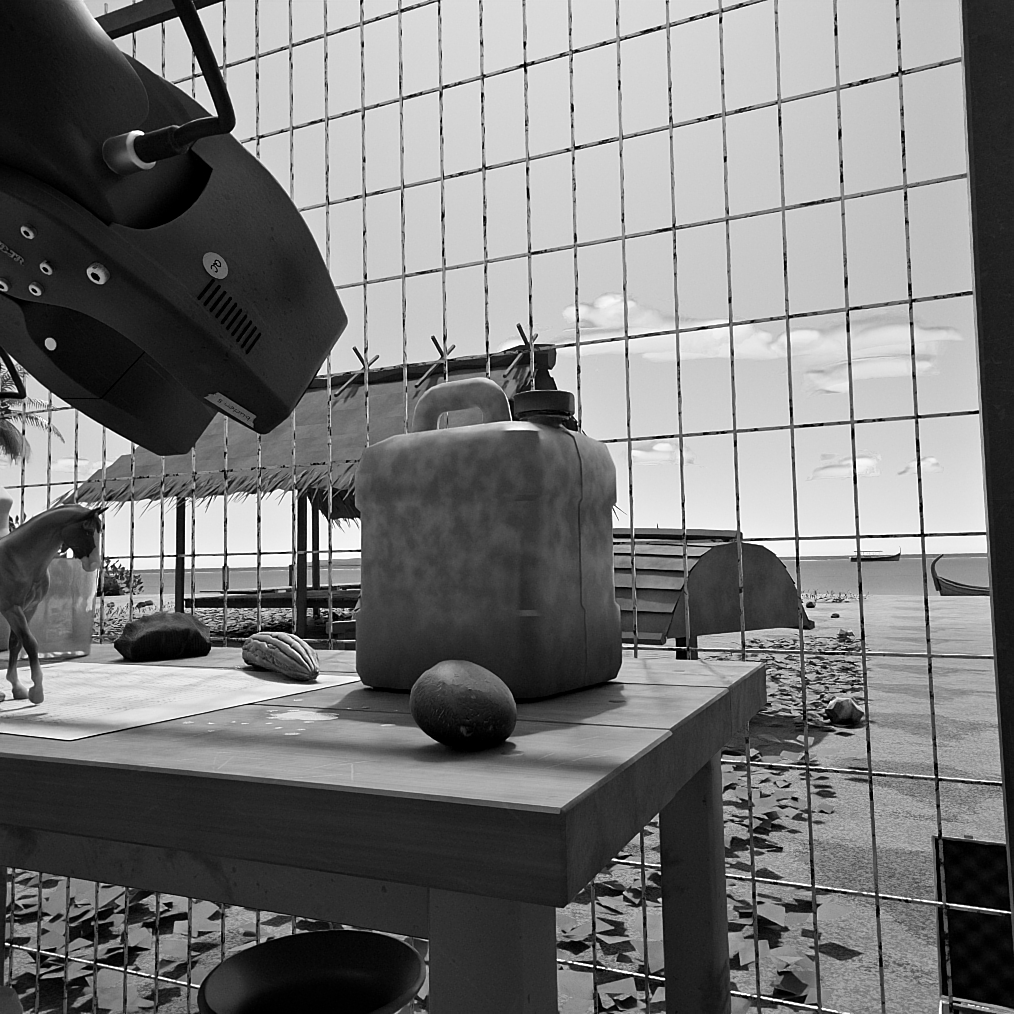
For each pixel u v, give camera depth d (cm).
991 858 178.0
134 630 100.6
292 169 126.2
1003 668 81.8
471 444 67.2
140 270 27.3
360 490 73.1
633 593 102.0
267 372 30.6
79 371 31.8
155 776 45.9
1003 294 83.4
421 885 39.3
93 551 70.6
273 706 65.2
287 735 53.9
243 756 48.3
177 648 101.1
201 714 62.4
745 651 96.7
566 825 36.9
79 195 26.6
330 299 34.0
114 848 55.0
